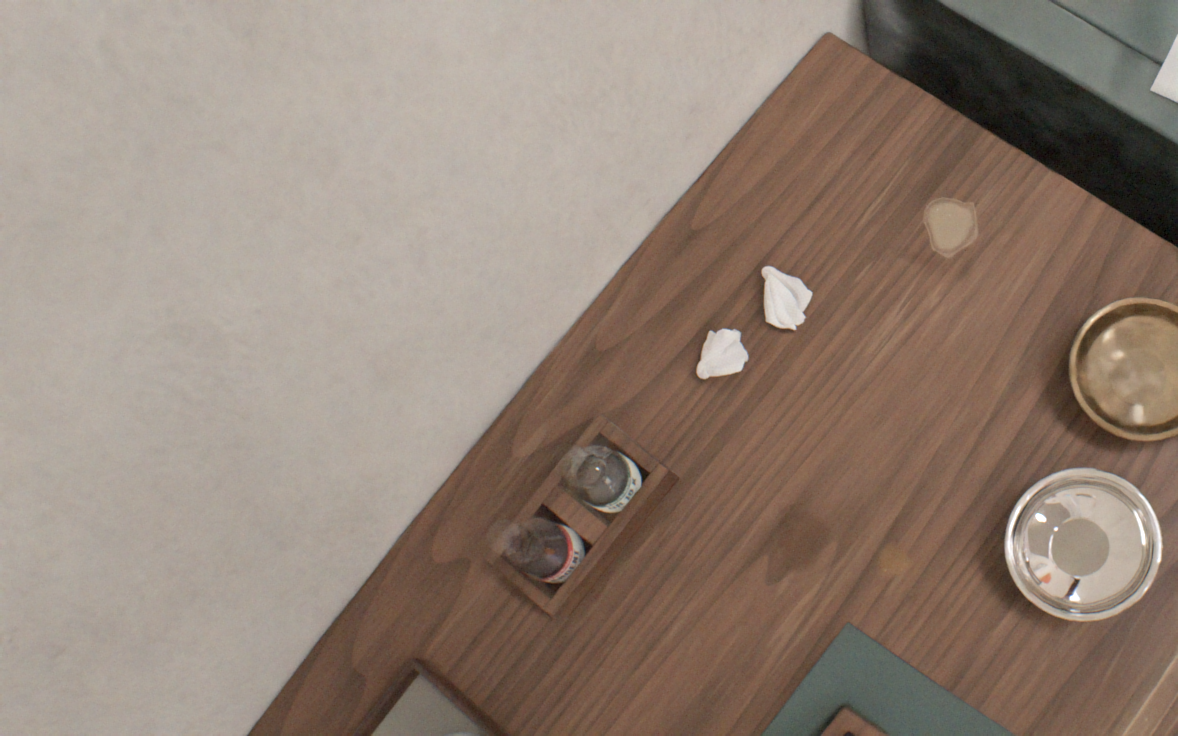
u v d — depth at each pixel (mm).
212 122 393
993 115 907
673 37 681
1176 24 803
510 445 715
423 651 648
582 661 653
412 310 582
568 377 738
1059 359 754
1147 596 683
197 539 493
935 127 829
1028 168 816
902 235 791
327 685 632
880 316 765
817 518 702
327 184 473
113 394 400
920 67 920
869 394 740
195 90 377
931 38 865
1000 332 761
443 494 697
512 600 668
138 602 466
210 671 549
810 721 641
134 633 471
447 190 558
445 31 495
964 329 762
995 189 808
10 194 315
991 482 716
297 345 505
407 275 563
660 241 785
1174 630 673
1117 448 727
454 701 618
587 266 737
